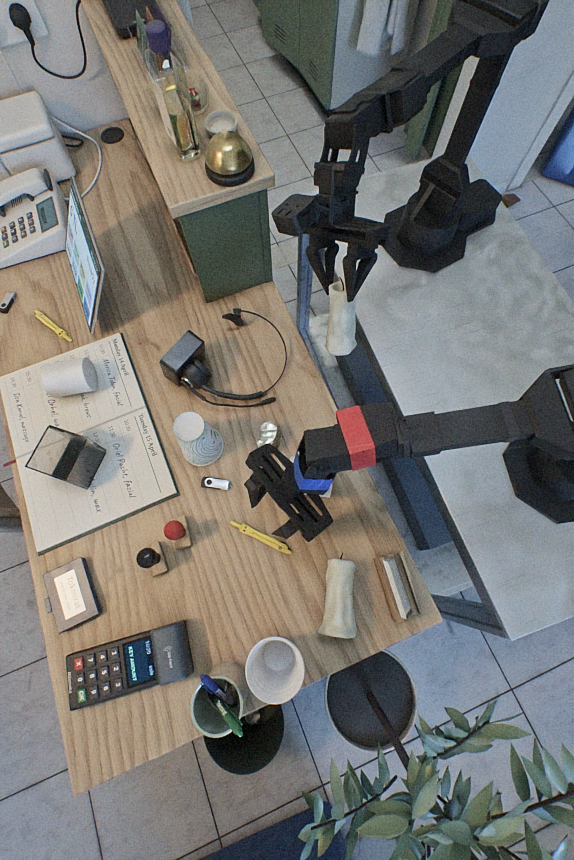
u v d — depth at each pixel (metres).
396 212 0.983
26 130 0.863
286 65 2.295
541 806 0.437
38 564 0.683
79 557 0.670
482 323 0.883
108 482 0.717
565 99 1.574
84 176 0.989
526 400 0.435
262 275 0.845
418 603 0.633
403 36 1.675
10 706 1.261
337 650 0.631
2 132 0.860
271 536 0.691
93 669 0.604
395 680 1.070
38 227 0.872
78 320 0.848
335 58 1.813
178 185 0.631
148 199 0.959
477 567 0.714
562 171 1.901
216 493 0.718
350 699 1.056
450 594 1.217
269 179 0.641
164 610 0.655
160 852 1.134
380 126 0.499
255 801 1.168
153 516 0.707
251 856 1.034
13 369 0.811
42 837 1.150
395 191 1.018
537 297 0.903
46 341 0.832
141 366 0.808
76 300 0.865
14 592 1.373
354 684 1.067
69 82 0.951
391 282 0.924
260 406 0.773
